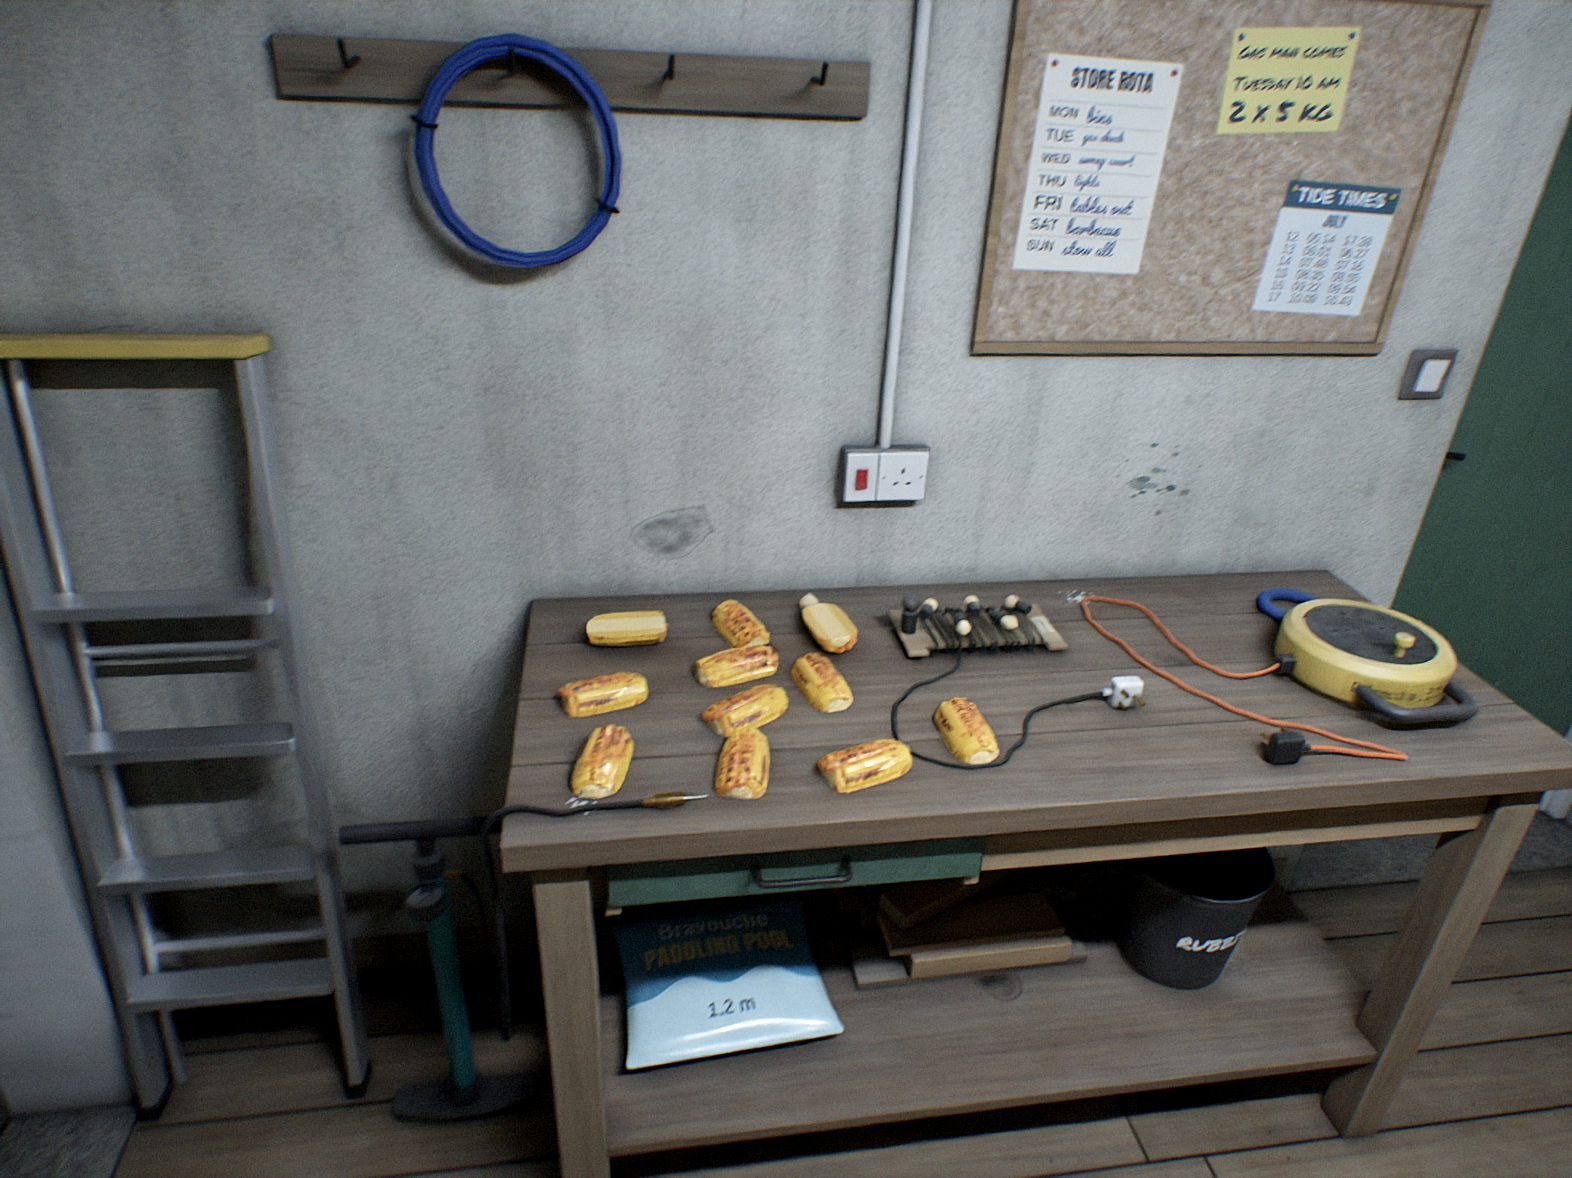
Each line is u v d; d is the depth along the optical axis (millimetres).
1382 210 1622
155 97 1302
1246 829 1433
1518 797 1466
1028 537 1816
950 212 1527
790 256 1521
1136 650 1643
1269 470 1830
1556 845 2570
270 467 1447
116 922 1639
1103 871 2098
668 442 1627
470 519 1635
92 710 1568
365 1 1290
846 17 1383
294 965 1750
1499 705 1541
